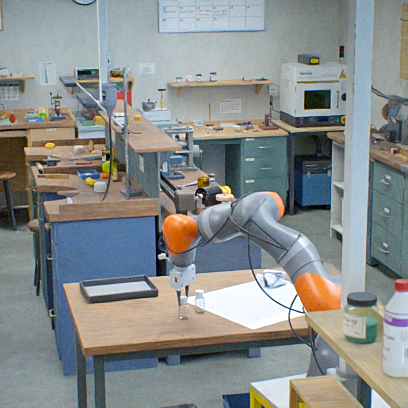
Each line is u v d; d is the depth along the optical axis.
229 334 3.812
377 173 7.349
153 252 5.573
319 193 9.396
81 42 9.053
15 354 5.947
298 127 9.160
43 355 5.929
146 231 5.536
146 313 4.050
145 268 5.584
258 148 9.016
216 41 9.336
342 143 7.922
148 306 4.134
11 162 9.103
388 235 7.222
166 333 3.825
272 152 9.056
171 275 3.890
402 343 2.209
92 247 5.486
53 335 6.253
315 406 2.528
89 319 3.984
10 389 5.450
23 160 9.124
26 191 9.248
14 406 5.237
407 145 7.597
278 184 9.140
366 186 2.637
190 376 5.609
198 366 5.750
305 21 9.490
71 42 9.032
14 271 7.591
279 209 3.573
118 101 7.366
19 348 6.042
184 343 3.776
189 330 3.856
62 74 9.079
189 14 9.208
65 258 5.465
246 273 4.574
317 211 9.408
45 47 8.989
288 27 9.465
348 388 2.749
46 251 6.234
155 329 3.869
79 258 5.483
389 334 2.218
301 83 9.505
